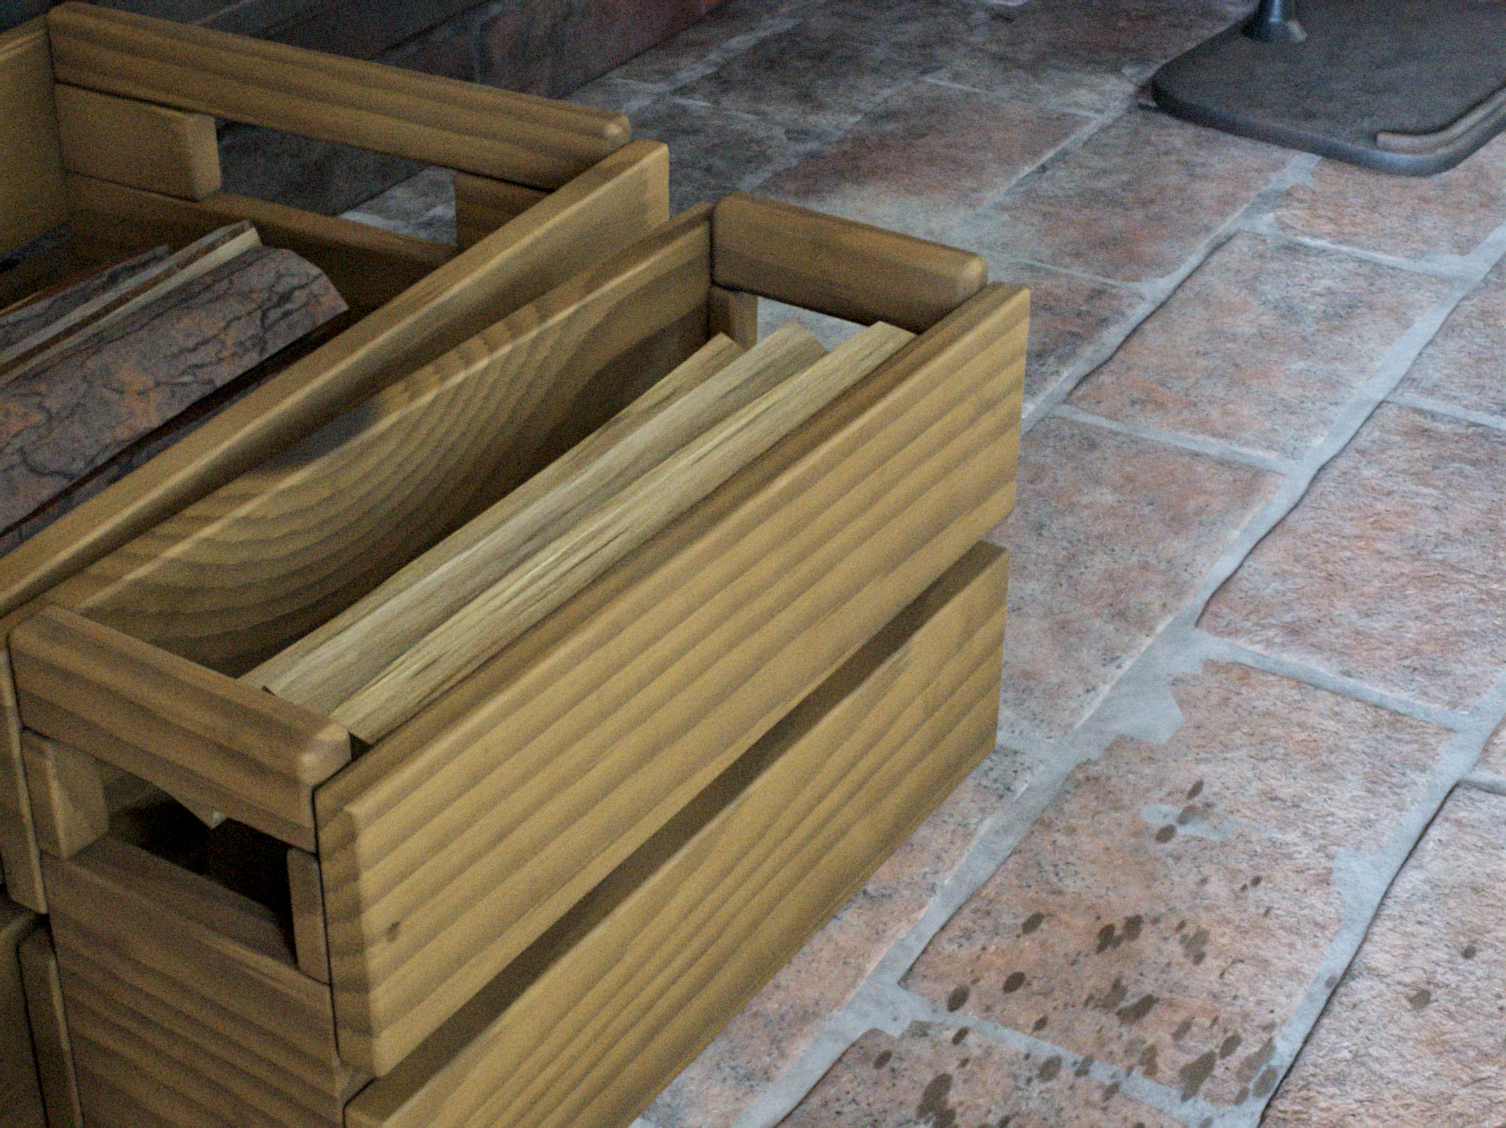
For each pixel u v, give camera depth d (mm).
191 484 640
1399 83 1306
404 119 852
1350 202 1207
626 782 612
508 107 832
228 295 846
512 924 585
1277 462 989
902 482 697
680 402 698
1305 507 956
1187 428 1009
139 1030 602
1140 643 875
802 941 730
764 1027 706
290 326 856
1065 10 1434
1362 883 765
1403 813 795
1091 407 1024
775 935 713
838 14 1425
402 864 538
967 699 785
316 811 526
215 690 540
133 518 622
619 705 598
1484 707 847
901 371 689
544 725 572
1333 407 1027
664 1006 666
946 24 1413
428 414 676
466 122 841
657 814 631
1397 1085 687
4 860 601
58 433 774
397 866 537
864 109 1303
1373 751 823
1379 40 1361
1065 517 948
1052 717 837
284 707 535
